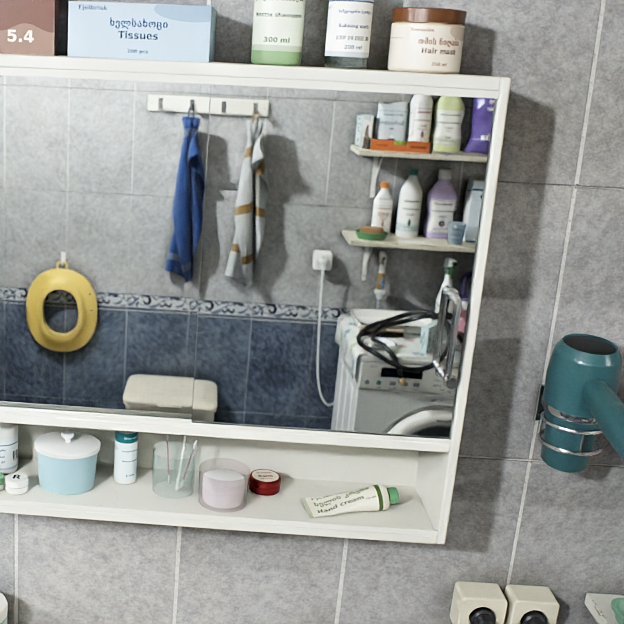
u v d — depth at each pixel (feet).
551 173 3.853
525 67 3.749
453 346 3.478
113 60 3.401
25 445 4.362
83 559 4.523
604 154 3.815
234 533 4.419
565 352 3.724
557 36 3.707
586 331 4.019
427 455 4.056
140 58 3.472
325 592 4.464
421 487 4.125
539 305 4.004
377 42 3.773
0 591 4.610
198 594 4.523
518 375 4.096
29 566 4.558
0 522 4.505
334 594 4.463
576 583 4.342
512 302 4.011
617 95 3.748
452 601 4.411
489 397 4.134
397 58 3.479
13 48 3.634
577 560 4.310
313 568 4.434
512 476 4.227
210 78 3.391
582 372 3.667
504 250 3.954
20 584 4.590
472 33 3.732
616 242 3.907
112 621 4.603
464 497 4.274
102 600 4.575
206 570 4.484
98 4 3.441
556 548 4.303
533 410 4.133
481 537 4.320
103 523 4.461
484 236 3.458
